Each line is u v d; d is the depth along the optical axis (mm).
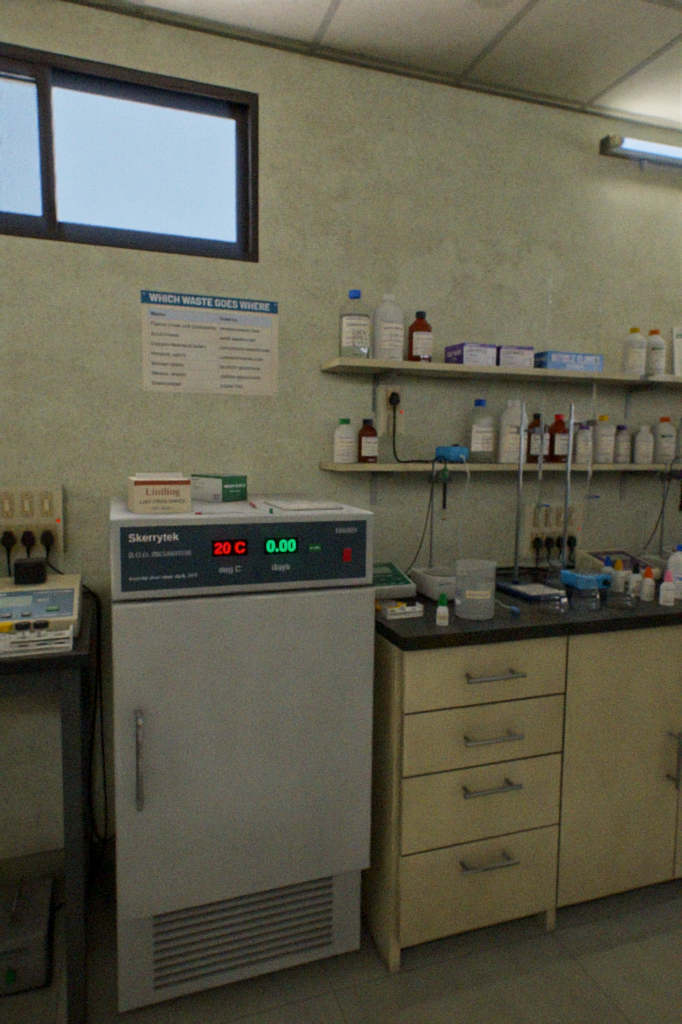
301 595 1514
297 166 2069
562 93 2250
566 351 2465
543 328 2422
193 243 2026
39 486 1865
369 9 1829
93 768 2058
